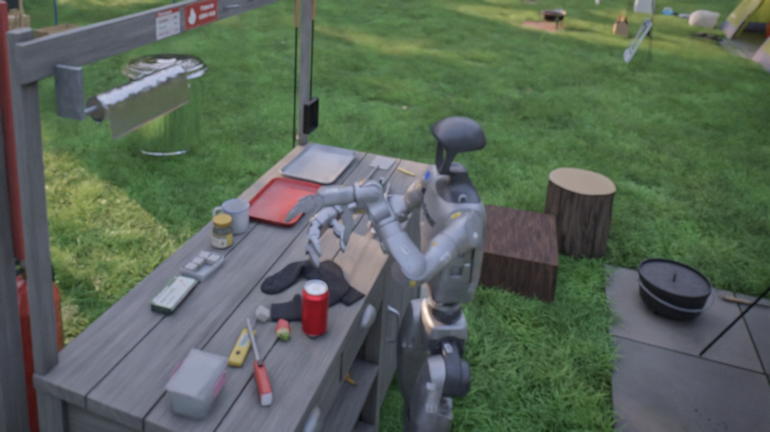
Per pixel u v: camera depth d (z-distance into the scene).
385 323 2.107
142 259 3.181
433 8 10.441
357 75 6.571
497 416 2.311
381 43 7.873
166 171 4.146
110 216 3.599
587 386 2.443
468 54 7.486
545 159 4.637
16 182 1.511
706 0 12.496
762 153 4.797
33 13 8.971
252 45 7.626
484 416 2.272
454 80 6.459
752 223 3.759
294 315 1.607
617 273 3.244
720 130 5.324
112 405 1.322
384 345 2.133
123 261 3.142
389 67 6.782
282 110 5.315
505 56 7.543
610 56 7.674
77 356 1.455
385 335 2.130
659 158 4.639
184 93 1.591
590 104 5.803
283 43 7.868
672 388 2.486
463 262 1.576
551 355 2.602
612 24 9.602
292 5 10.333
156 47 7.290
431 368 1.594
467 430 2.199
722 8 11.546
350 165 2.529
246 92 5.853
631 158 4.644
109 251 3.279
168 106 1.529
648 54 7.433
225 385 1.386
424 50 7.537
